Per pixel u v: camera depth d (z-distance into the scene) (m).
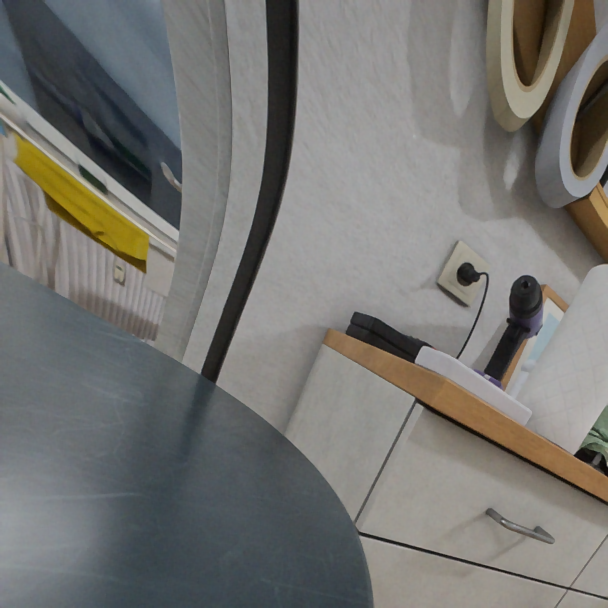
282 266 0.605
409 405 0.396
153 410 0.335
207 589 0.176
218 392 0.501
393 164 0.603
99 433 0.252
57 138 2.893
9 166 2.766
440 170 0.632
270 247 0.586
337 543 0.284
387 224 0.636
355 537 0.309
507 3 0.562
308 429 0.626
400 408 0.409
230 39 0.517
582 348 0.513
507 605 0.602
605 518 0.598
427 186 0.634
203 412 0.398
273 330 0.644
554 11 0.604
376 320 0.587
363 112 0.570
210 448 0.324
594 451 0.647
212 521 0.228
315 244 0.608
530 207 0.718
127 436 0.267
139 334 3.163
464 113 0.619
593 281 0.512
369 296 0.680
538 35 0.619
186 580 0.174
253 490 0.293
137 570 0.164
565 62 0.644
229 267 0.577
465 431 0.415
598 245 0.795
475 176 0.657
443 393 0.364
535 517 0.530
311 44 0.538
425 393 0.378
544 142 0.640
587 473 0.504
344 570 0.253
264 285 0.607
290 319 0.647
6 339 0.320
